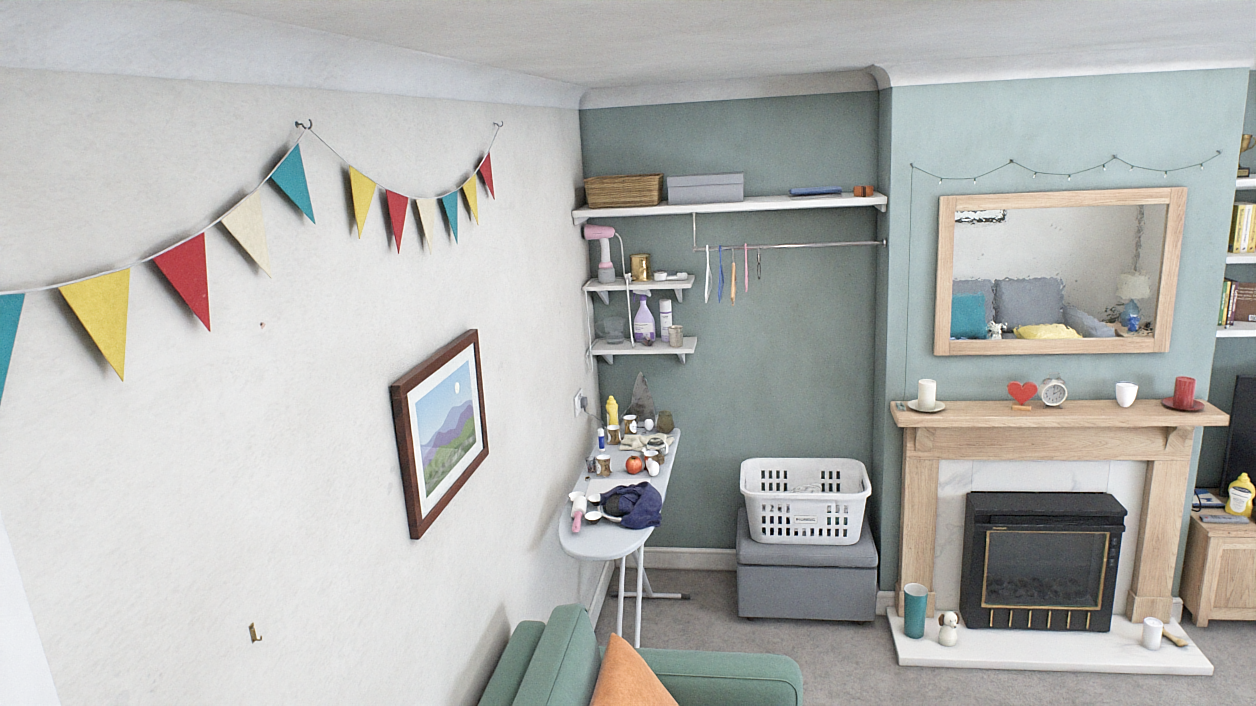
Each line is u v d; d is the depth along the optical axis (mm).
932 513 3386
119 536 983
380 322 1687
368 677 1602
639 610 3265
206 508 1143
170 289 1081
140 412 1023
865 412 3760
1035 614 3341
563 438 3219
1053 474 3311
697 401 3877
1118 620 3395
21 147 856
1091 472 3283
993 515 3244
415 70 1817
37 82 876
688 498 4025
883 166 3299
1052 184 3039
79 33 914
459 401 2067
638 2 1247
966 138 3044
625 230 3706
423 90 1905
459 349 2048
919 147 3080
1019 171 3046
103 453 962
